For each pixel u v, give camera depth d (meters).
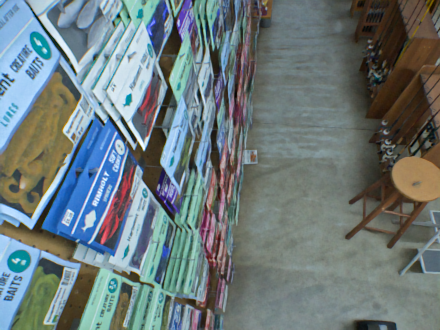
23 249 0.263
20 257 0.260
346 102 2.881
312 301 1.951
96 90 0.352
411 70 2.225
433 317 1.874
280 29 3.549
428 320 1.866
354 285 1.994
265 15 2.825
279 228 2.226
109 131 0.358
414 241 2.136
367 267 2.052
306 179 2.440
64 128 0.283
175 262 0.725
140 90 0.420
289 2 3.856
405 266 2.046
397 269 2.038
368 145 2.600
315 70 3.141
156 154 0.747
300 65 3.191
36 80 0.248
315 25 3.569
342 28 3.519
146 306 0.515
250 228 2.234
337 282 2.008
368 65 2.796
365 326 1.692
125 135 0.431
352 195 2.349
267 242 2.173
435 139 2.029
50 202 0.393
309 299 1.958
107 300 0.382
